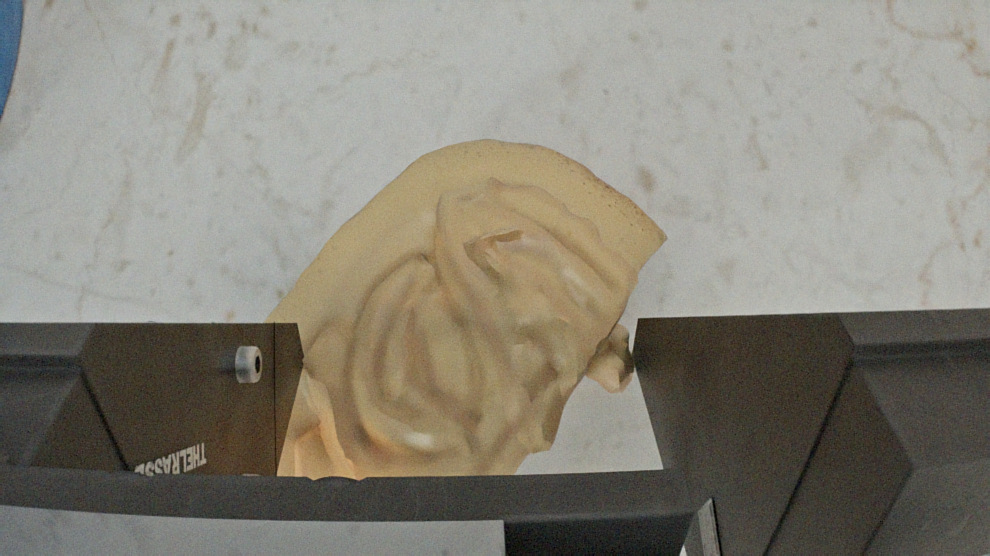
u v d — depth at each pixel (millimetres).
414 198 171
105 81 207
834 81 205
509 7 208
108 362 70
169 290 200
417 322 159
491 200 154
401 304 162
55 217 203
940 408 62
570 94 205
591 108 205
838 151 203
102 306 200
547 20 208
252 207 203
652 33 207
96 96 207
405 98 205
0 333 66
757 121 204
